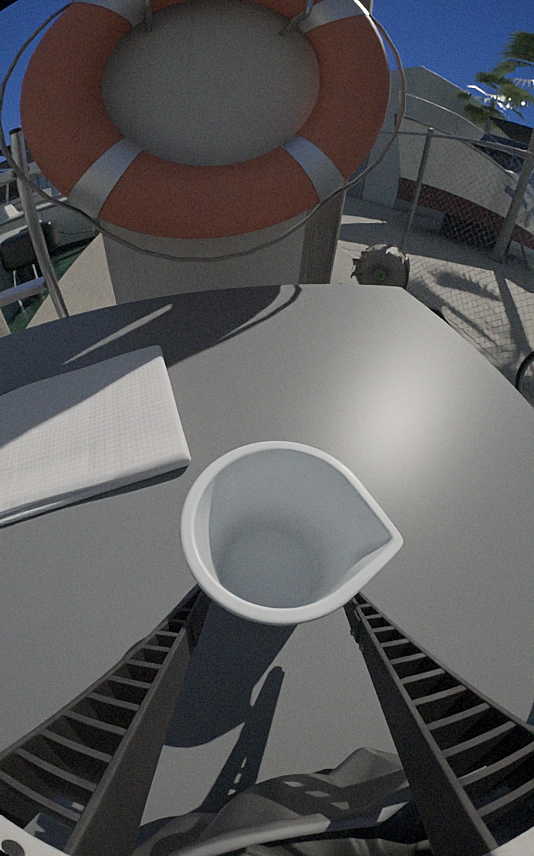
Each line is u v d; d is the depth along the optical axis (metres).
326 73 0.228
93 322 0.328
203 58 0.196
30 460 0.176
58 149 0.195
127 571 0.149
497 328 2.716
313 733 0.100
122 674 0.055
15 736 0.057
